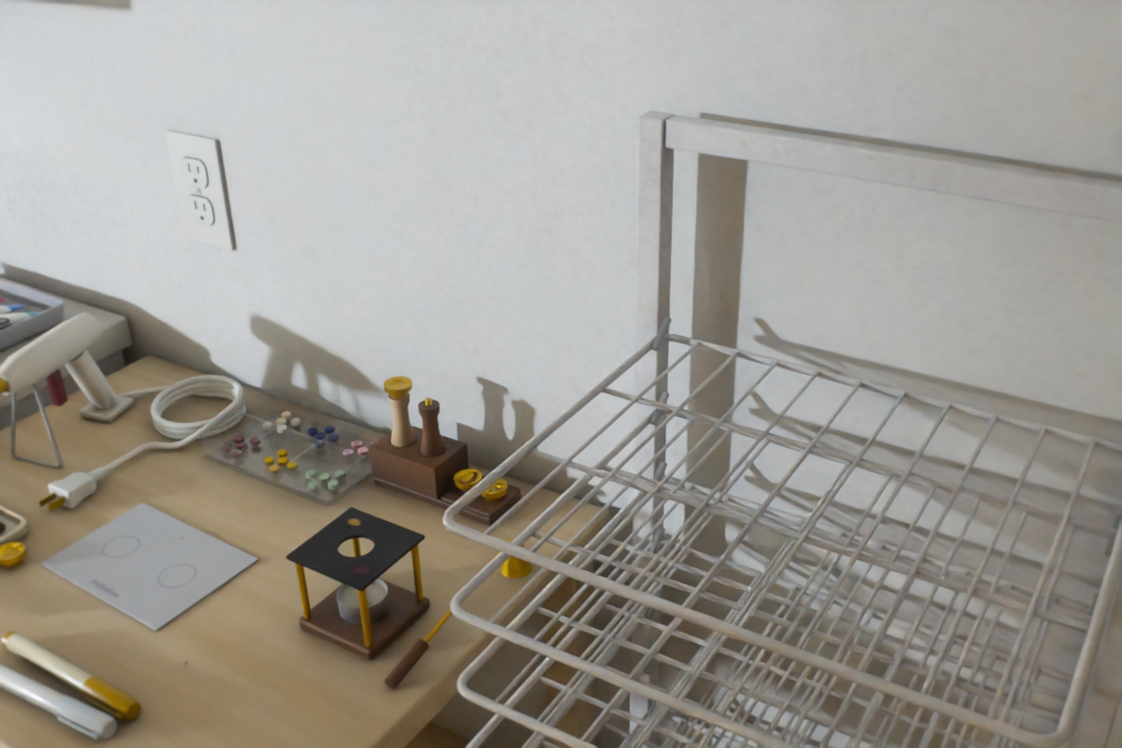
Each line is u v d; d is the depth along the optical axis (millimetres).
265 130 1033
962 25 677
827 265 791
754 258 819
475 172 923
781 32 739
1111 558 586
